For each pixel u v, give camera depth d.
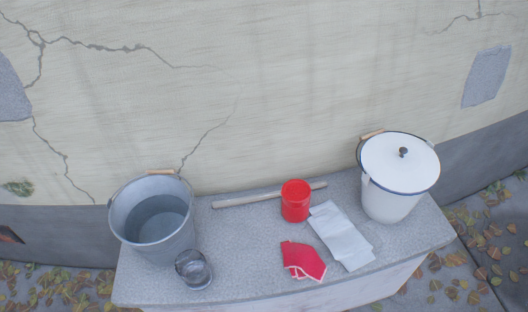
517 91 0.804
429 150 0.634
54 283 1.060
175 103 0.713
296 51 0.665
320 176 0.876
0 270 1.095
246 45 0.651
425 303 0.759
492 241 0.859
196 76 0.681
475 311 0.643
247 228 0.751
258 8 0.612
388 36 0.660
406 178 0.576
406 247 0.582
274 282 0.591
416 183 0.558
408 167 0.598
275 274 0.610
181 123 0.744
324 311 0.808
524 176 1.057
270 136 0.784
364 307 0.832
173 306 0.586
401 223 0.649
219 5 0.604
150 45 0.637
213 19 0.618
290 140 0.797
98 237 1.011
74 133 0.744
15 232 1.015
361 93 0.737
